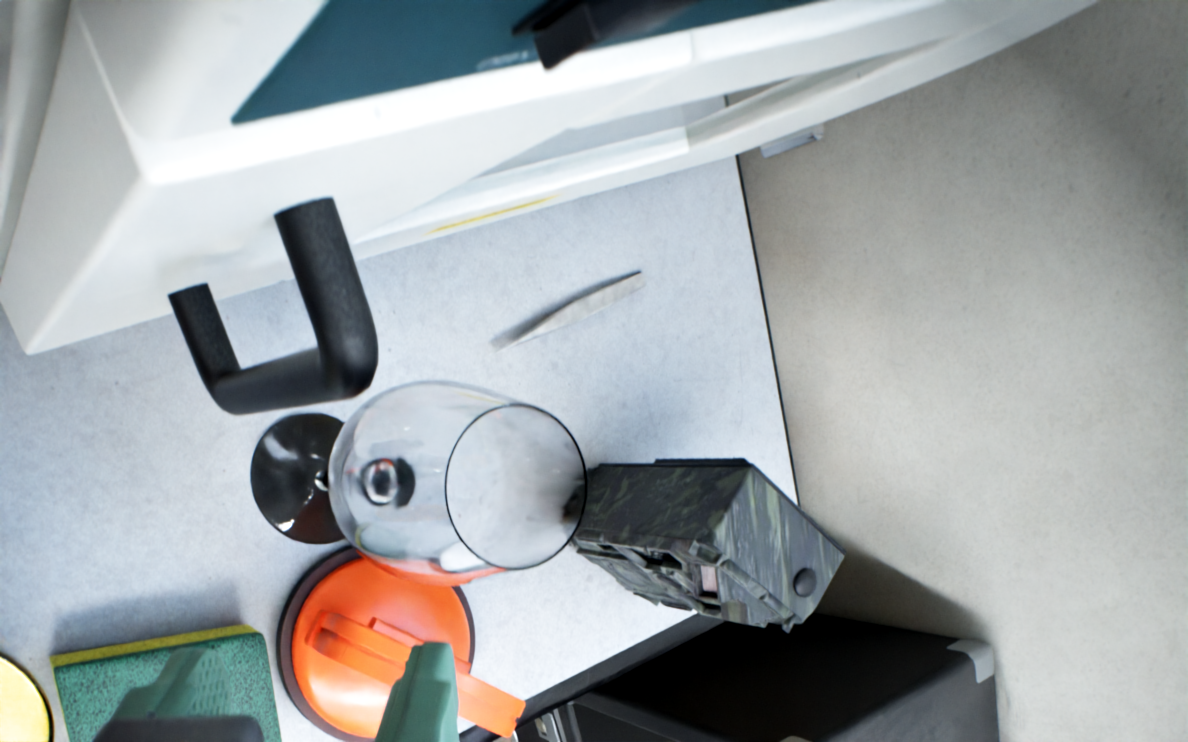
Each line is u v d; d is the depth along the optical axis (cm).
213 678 28.8
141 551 49.7
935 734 103.2
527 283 56.6
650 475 55.8
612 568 60.9
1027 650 104.8
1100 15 74.9
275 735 52.0
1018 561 100.9
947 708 103.2
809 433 117.4
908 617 117.1
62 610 48.5
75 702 46.8
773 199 106.5
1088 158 78.7
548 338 58.0
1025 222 84.9
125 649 48.5
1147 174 75.9
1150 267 78.3
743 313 64.4
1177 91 72.8
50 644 48.6
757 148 105.2
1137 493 87.2
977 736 106.8
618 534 55.6
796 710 102.4
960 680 103.2
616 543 55.4
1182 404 80.7
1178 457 82.9
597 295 58.1
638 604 65.7
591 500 59.5
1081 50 76.4
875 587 119.4
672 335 62.1
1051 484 94.0
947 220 90.8
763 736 99.2
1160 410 82.4
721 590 50.9
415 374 54.5
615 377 60.8
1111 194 78.4
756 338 65.4
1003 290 89.3
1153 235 77.2
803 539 52.1
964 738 105.8
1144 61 73.7
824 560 53.2
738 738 100.4
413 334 54.0
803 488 122.2
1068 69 77.5
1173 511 85.2
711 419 65.1
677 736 109.6
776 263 110.1
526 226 55.7
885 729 99.1
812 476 120.0
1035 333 88.6
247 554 52.3
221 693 29.4
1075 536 94.2
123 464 48.3
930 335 97.8
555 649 63.2
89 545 48.4
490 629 60.5
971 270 91.1
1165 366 80.6
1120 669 96.4
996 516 100.8
